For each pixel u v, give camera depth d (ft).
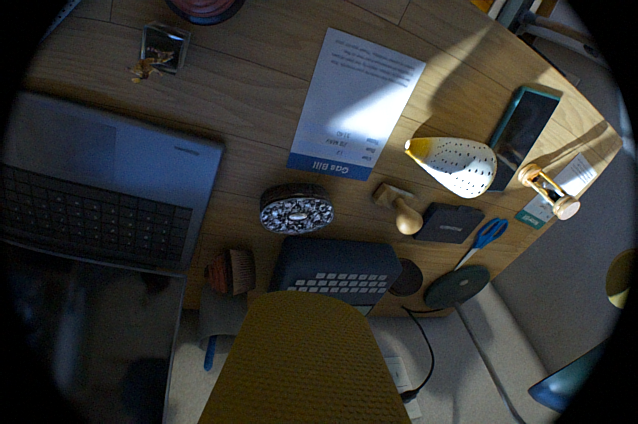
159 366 1.012
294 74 0.831
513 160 1.183
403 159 1.116
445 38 0.826
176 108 0.831
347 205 1.230
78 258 1.062
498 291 2.938
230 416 0.353
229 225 1.186
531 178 1.238
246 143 0.952
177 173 0.928
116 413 0.854
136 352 0.999
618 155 2.018
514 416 1.367
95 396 0.848
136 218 1.018
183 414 1.184
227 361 0.475
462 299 1.980
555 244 2.475
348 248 1.324
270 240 1.292
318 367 0.502
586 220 2.242
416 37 0.813
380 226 1.364
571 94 1.034
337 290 1.326
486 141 1.127
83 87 0.729
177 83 0.784
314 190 1.076
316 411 0.394
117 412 0.858
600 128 1.191
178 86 0.790
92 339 0.944
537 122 1.065
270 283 1.450
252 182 1.062
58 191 0.877
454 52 0.860
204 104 0.840
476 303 2.653
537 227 1.647
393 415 0.404
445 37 0.824
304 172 1.073
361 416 0.396
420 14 0.770
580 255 2.240
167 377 1.005
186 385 1.287
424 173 1.185
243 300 1.378
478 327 2.399
